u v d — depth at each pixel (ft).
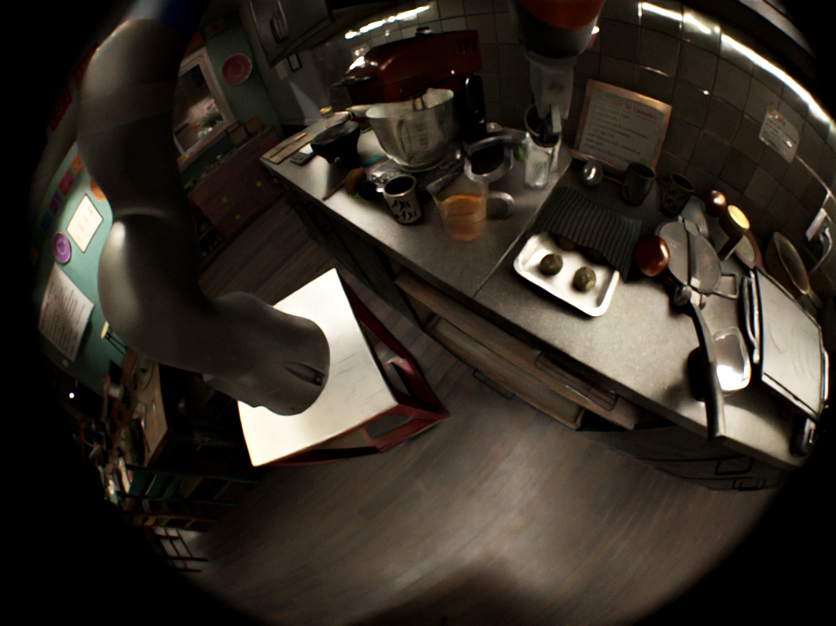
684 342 0.858
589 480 2.102
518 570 1.237
